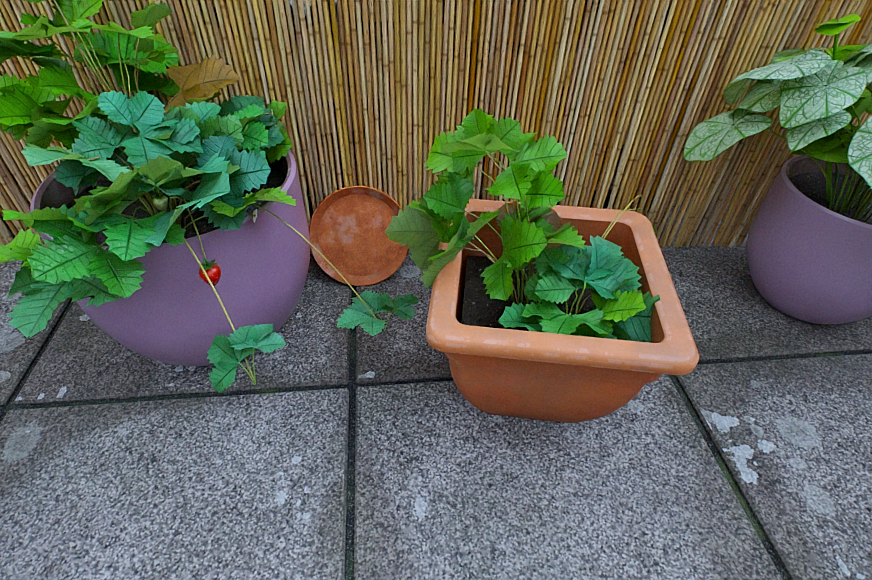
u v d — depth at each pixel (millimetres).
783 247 996
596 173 1129
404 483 812
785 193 984
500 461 842
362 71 956
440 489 806
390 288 1154
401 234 834
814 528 766
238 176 701
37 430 874
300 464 833
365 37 916
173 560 722
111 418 893
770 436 883
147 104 690
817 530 764
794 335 1062
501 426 892
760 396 946
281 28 902
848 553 740
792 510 786
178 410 907
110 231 594
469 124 768
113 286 600
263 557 727
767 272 1049
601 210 917
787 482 820
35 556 724
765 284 1073
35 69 938
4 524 756
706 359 1016
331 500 790
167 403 918
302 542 743
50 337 1046
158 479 811
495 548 741
